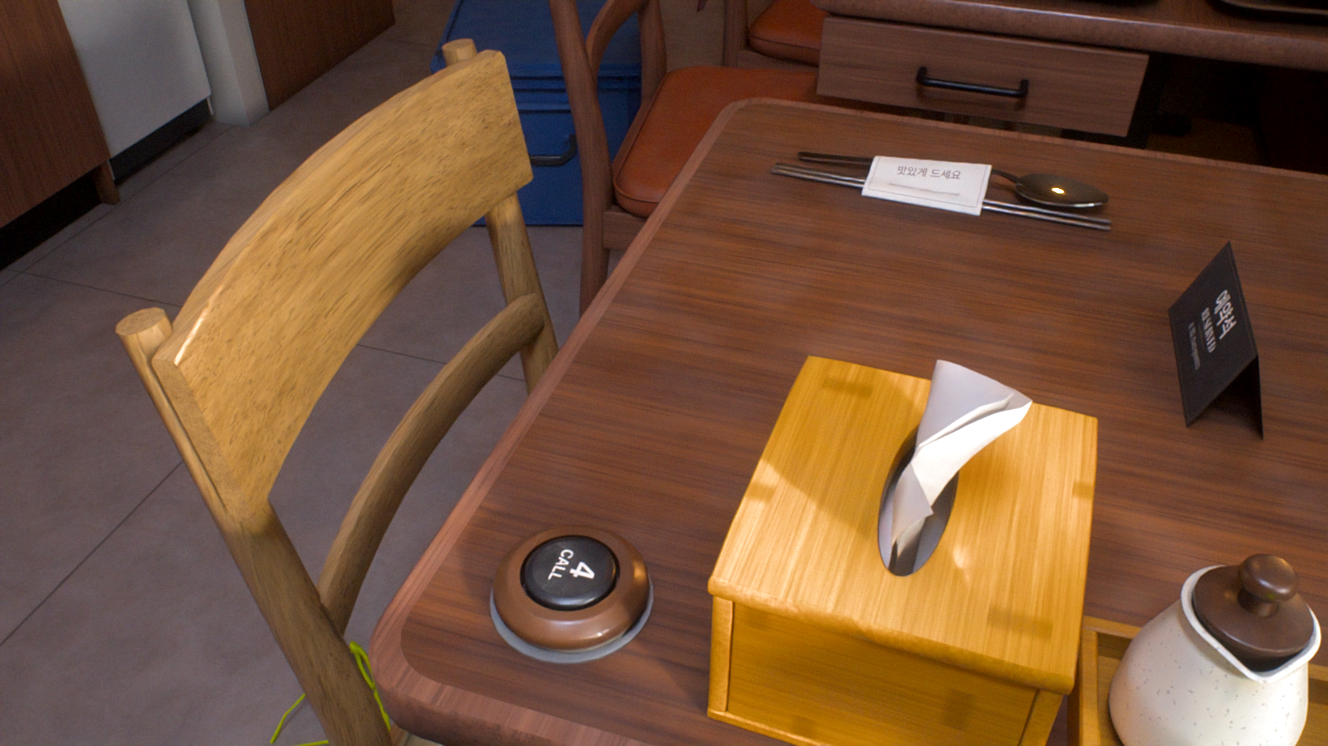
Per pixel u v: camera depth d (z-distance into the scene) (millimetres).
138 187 2253
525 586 468
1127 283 673
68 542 1483
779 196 756
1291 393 590
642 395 586
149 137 2280
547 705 435
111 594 1413
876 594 373
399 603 475
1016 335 631
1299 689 366
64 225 2119
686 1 3115
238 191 2242
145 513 1526
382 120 709
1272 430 567
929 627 362
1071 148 815
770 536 394
